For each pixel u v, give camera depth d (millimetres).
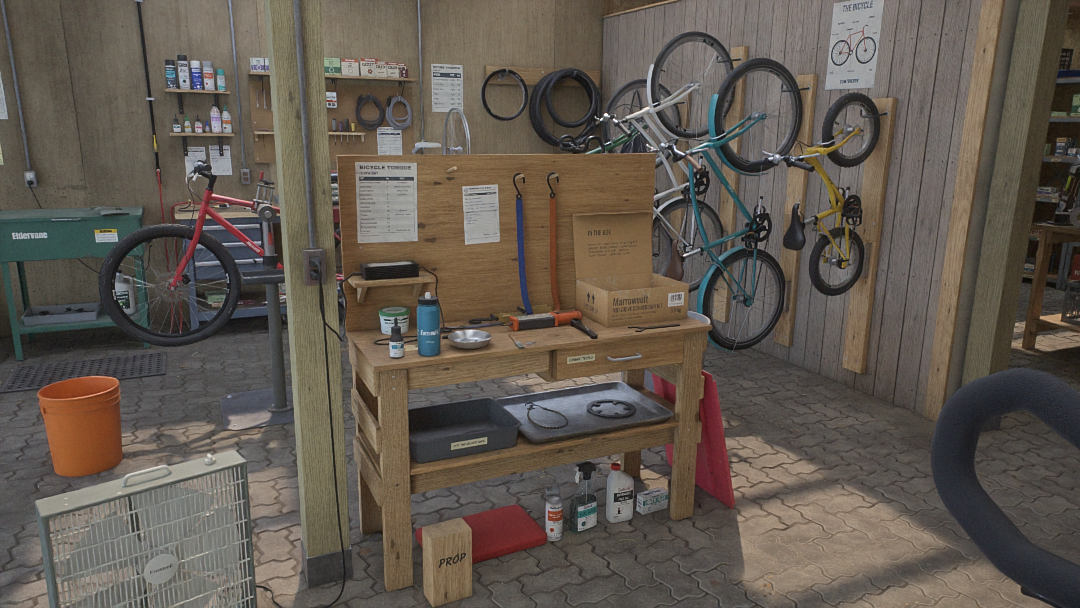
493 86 6582
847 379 4654
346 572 2641
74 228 4904
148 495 2167
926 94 4008
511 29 6542
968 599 2591
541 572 2699
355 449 2795
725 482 3122
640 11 6332
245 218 5393
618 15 6644
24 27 5154
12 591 2581
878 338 4417
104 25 5332
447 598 2512
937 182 3993
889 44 4184
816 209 4760
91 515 3062
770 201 5124
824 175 4138
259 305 5633
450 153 6121
